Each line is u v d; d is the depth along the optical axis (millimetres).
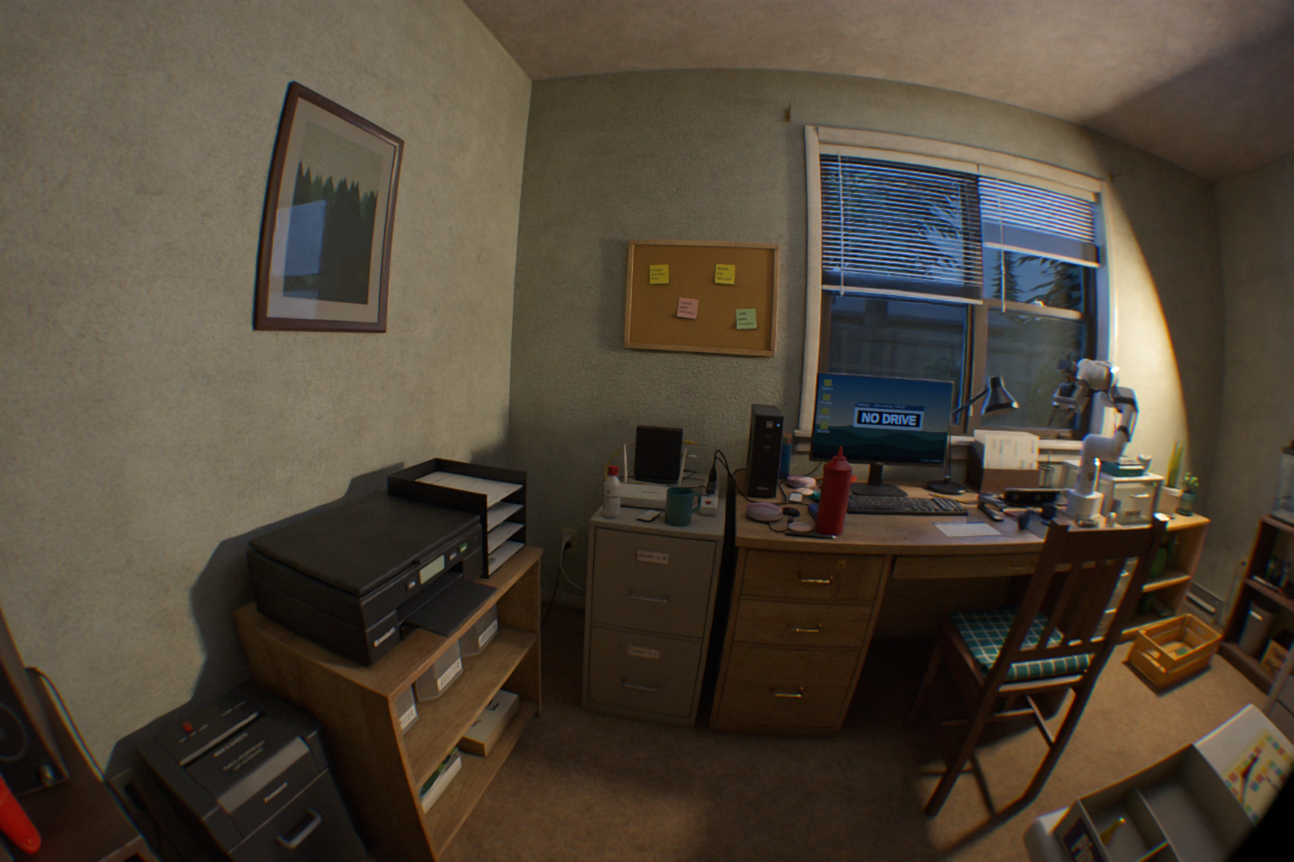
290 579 708
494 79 1669
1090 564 925
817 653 1168
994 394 1293
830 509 1161
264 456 871
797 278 1776
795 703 1187
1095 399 1484
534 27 1548
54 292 386
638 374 1952
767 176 1777
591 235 1968
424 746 784
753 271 1806
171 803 375
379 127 1097
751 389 1845
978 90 1451
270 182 807
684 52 1693
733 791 1005
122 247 507
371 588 694
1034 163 1439
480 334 1812
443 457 1605
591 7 1419
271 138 788
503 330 2000
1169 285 1243
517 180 1989
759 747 1183
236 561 774
